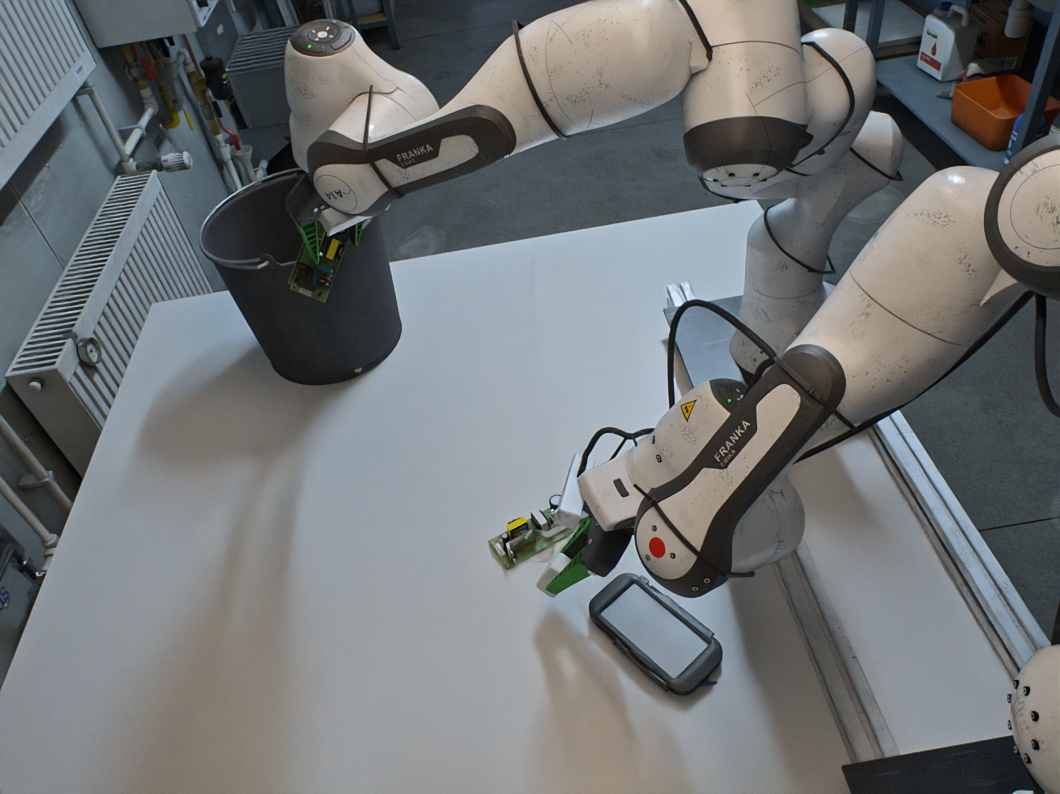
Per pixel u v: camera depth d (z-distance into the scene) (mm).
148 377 1491
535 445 1249
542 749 908
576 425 1269
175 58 2797
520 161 3604
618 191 3313
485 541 1127
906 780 797
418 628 1039
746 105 708
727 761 874
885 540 1051
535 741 915
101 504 1269
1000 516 1974
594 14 703
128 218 1953
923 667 923
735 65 706
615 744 902
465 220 3292
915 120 3444
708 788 857
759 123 707
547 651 994
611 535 881
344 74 869
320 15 4863
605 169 3459
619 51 688
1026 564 1872
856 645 952
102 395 1691
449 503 1185
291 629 1061
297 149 969
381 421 1330
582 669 972
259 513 1215
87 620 1111
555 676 969
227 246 1388
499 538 1123
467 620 1039
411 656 1012
